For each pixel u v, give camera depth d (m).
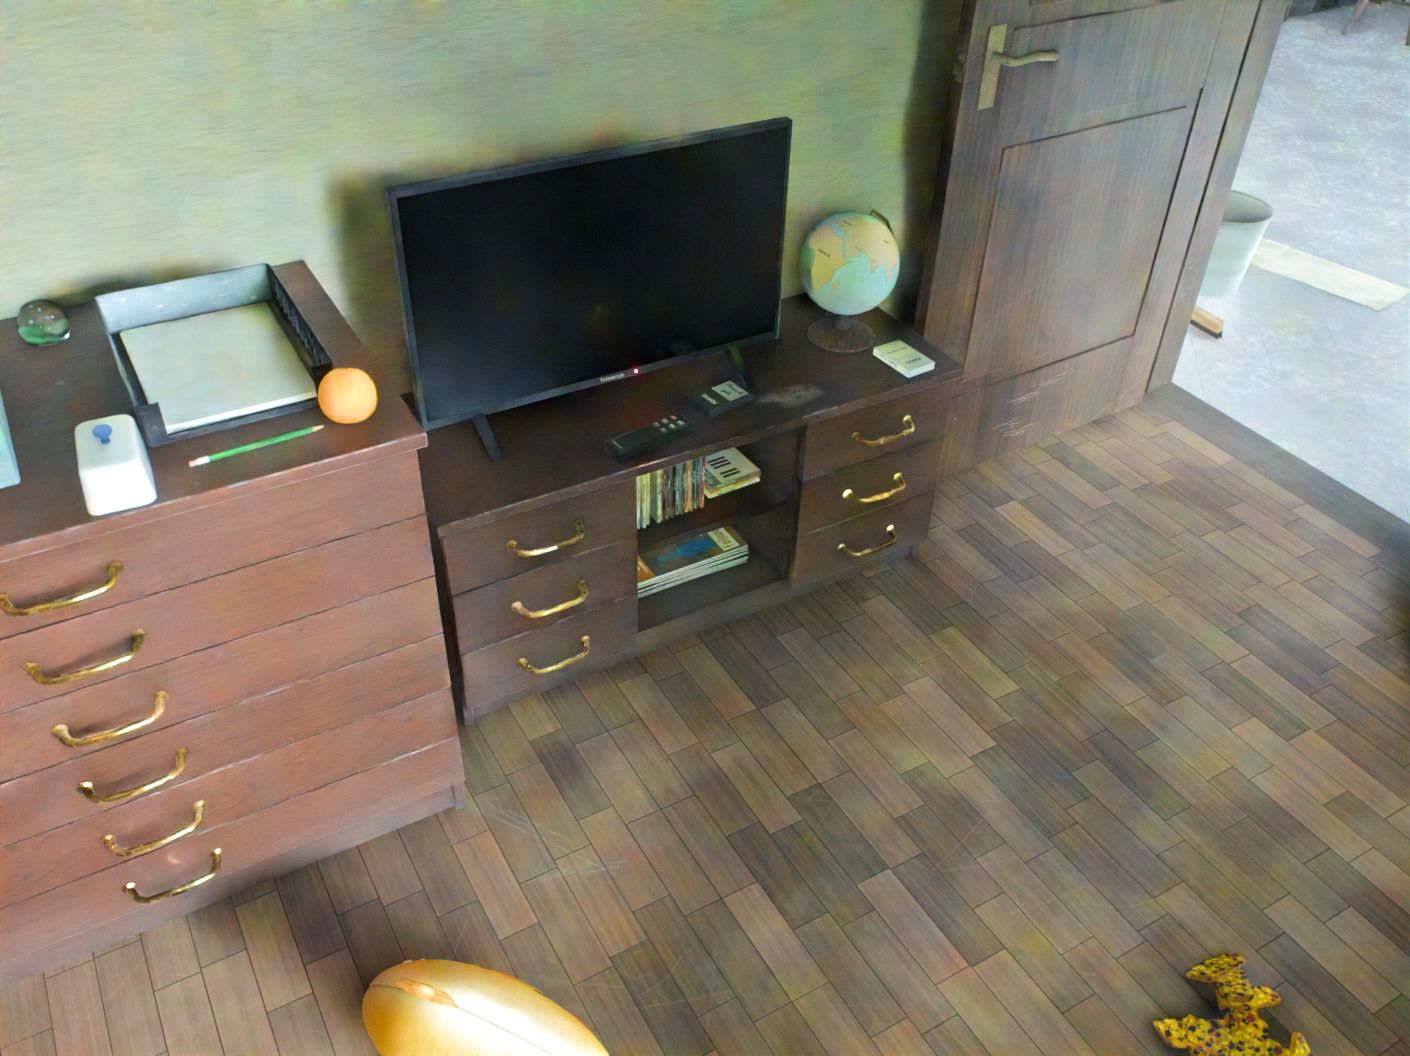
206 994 1.811
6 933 1.715
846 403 2.250
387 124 1.966
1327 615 2.563
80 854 1.705
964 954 1.895
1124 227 2.773
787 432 2.299
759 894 1.974
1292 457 3.043
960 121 2.314
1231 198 3.778
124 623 1.536
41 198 1.768
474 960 1.866
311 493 1.571
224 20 1.761
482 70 1.997
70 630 1.503
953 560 2.680
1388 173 4.628
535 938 1.900
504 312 2.006
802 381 2.309
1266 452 3.058
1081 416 3.102
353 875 1.985
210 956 1.861
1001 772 2.194
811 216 2.524
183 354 1.717
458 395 2.050
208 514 1.511
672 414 2.204
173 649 1.595
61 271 1.837
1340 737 2.283
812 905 1.960
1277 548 2.743
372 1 1.850
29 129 1.712
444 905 1.943
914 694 2.347
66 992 1.808
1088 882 2.009
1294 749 2.256
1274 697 2.364
